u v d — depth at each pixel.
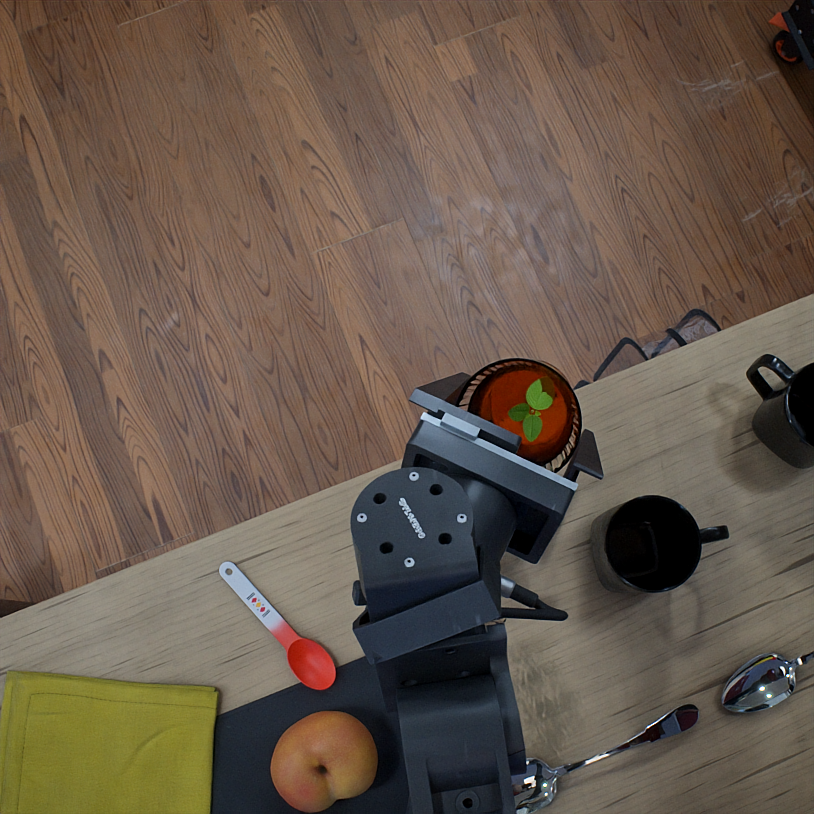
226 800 0.896
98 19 2.036
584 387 0.973
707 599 0.935
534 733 0.911
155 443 1.871
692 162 1.982
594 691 0.919
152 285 1.928
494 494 0.584
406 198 1.964
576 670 0.922
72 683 0.913
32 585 1.820
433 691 0.508
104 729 0.906
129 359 1.901
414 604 0.492
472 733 0.489
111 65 2.016
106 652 0.923
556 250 1.945
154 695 0.910
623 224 1.956
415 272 1.936
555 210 1.961
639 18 2.042
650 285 1.933
